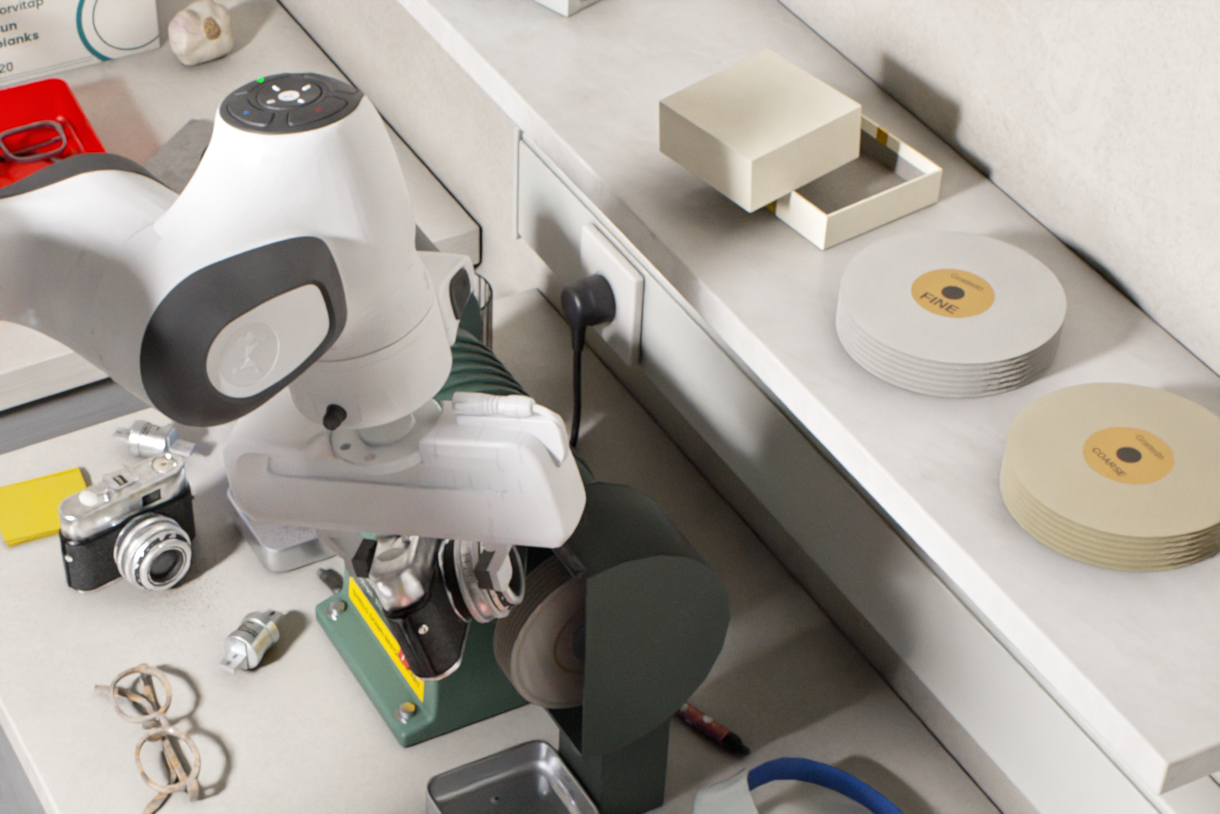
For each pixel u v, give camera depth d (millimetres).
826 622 1761
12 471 1914
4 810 2065
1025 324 1269
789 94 1367
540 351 1992
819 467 1620
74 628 1788
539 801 1647
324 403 1268
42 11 2270
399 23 2141
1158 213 1274
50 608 1804
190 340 1158
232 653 1739
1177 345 1290
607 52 1513
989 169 1401
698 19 1536
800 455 1639
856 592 1630
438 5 1560
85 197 1221
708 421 1749
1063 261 1345
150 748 1701
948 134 1427
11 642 1780
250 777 1678
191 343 1158
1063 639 1141
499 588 1378
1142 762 1101
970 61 1383
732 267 1353
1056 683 1146
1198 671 1123
